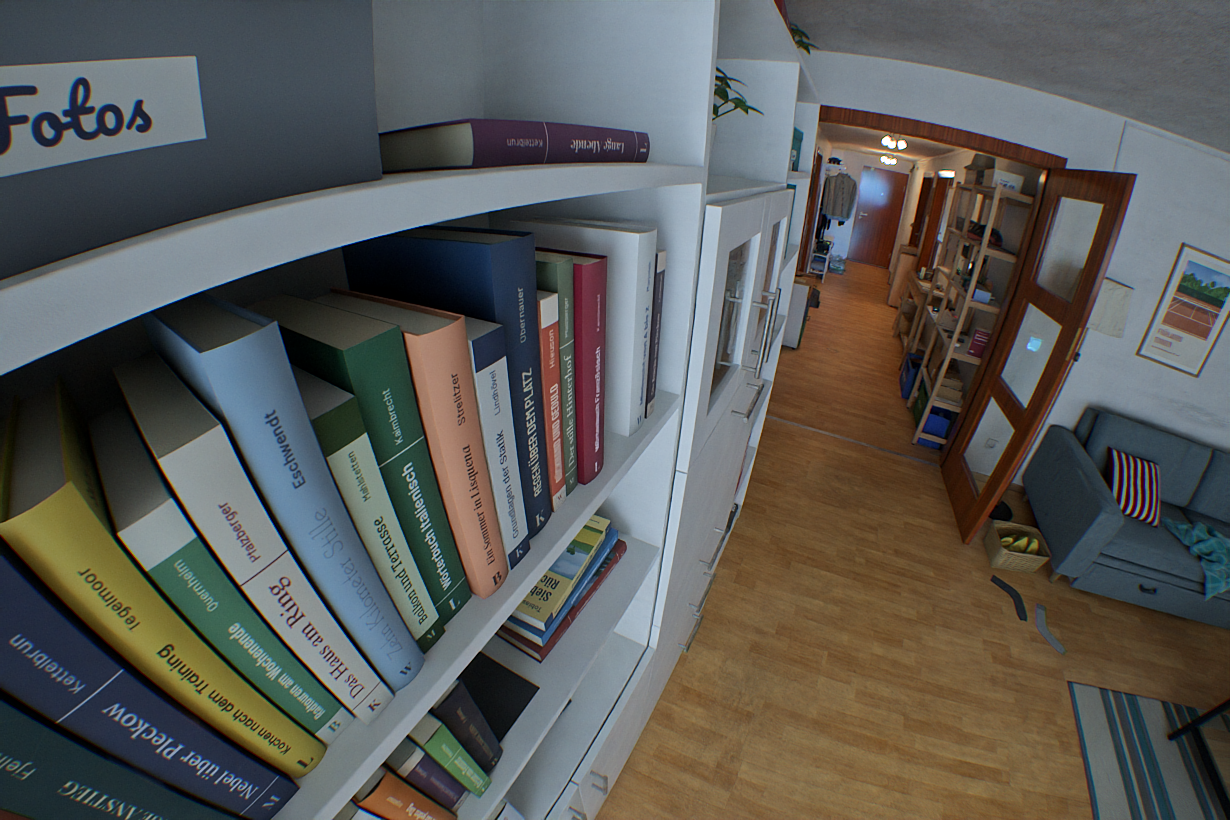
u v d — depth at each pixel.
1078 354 1.722
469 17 0.418
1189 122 0.993
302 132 0.140
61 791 0.062
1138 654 1.301
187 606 0.117
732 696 1.482
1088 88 1.195
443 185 0.160
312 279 0.376
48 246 0.071
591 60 0.413
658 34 0.371
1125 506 1.590
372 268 0.283
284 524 0.148
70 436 0.102
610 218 0.495
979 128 1.749
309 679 0.176
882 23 1.349
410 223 0.153
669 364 0.550
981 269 2.845
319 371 0.187
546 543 0.349
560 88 0.443
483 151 0.233
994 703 1.304
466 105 0.472
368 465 0.188
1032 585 1.795
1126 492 1.606
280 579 0.147
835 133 4.956
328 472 0.165
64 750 0.066
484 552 0.280
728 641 1.695
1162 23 0.564
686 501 0.686
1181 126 1.068
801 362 4.066
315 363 0.186
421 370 0.202
